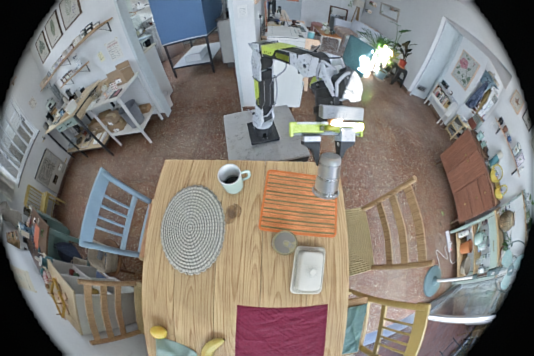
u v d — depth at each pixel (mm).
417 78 1930
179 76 2412
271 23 1505
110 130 1456
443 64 1402
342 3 2734
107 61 968
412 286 937
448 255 985
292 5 3105
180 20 1451
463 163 989
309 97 2022
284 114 910
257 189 643
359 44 1321
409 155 1621
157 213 593
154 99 1617
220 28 1780
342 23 3038
